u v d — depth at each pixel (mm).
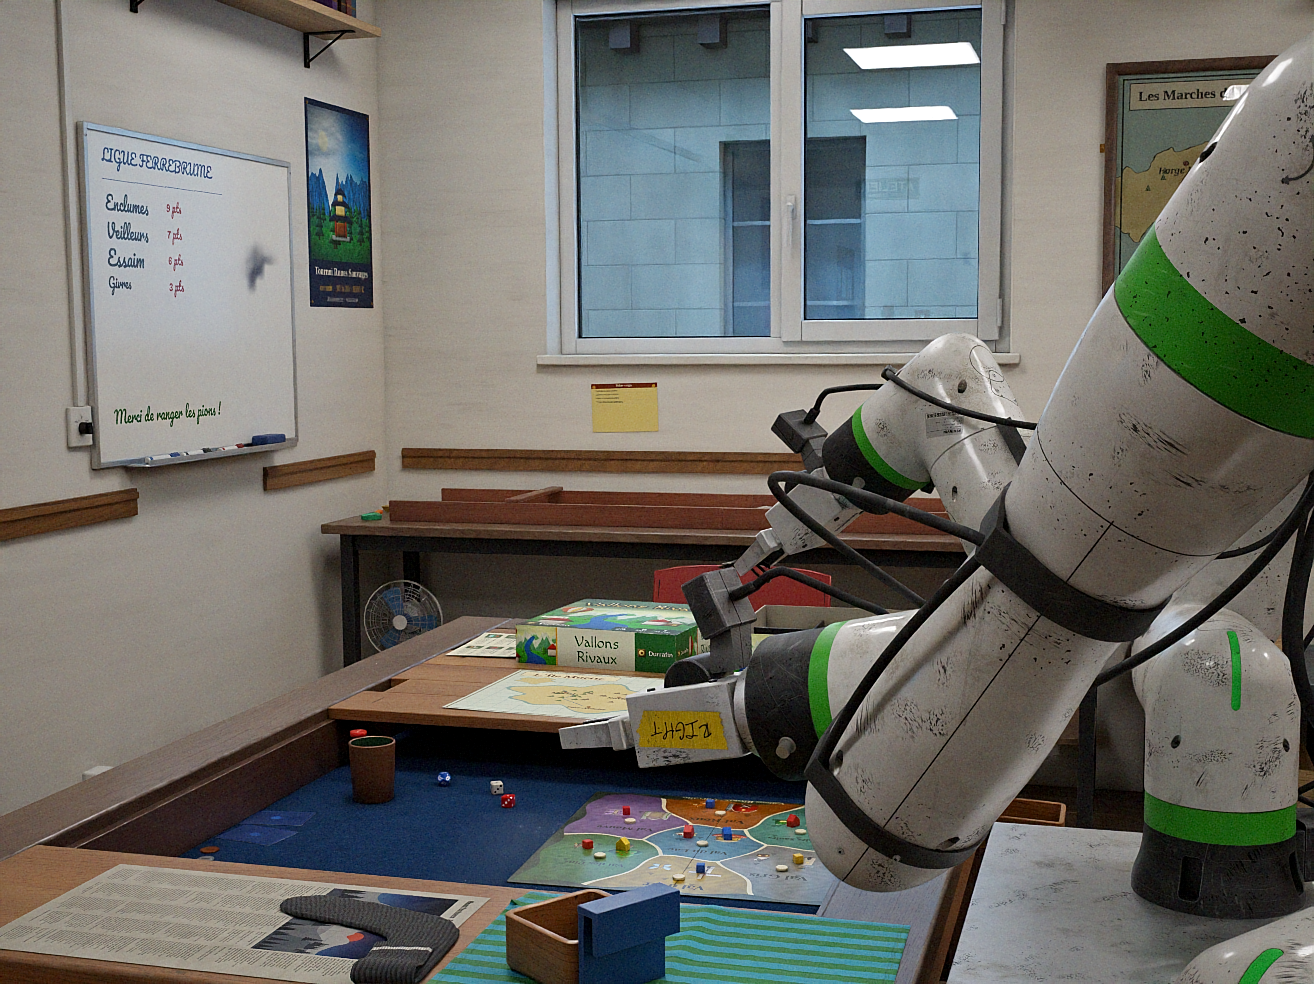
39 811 1952
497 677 2704
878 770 887
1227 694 1464
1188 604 1658
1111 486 752
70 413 3662
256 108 4438
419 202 5151
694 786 2387
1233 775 1470
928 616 841
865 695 880
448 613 5266
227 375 4300
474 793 2359
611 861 2044
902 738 871
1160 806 1516
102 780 2087
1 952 1504
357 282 5042
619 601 3054
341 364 4953
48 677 3624
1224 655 1468
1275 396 700
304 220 4711
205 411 4200
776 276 4995
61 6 3597
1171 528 752
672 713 1143
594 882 1966
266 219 4478
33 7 3526
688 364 4946
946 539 4284
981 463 1513
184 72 4095
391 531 4677
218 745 2261
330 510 4904
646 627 2782
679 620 2847
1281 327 683
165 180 4003
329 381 4880
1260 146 674
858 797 901
